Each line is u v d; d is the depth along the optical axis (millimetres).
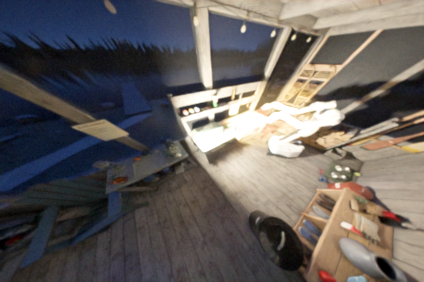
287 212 1242
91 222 977
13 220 948
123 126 3787
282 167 1751
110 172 988
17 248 814
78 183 930
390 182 1210
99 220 980
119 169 985
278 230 826
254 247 1016
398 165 1342
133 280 871
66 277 886
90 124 672
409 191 1016
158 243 1044
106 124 726
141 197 1393
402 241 768
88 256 980
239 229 1124
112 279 876
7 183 2072
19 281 873
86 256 980
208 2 538
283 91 2157
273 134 2504
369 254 644
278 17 809
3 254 757
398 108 4642
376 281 653
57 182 835
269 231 823
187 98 902
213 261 948
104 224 943
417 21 918
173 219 1199
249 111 1890
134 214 1243
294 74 1837
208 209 1275
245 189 1464
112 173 979
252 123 1544
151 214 1239
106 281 868
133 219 1202
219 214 1233
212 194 1415
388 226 863
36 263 949
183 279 873
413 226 755
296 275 883
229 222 1172
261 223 870
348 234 828
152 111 4895
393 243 785
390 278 565
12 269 923
